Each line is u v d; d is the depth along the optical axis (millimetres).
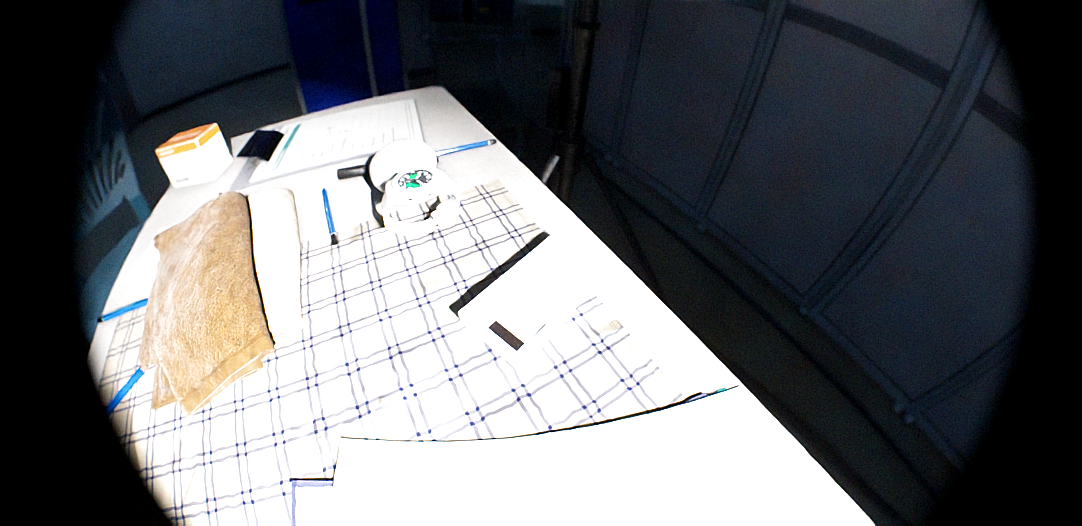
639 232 1446
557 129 580
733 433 162
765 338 1020
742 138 1154
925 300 618
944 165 508
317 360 176
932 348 589
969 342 460
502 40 1313
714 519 119
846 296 903
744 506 123
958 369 487
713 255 1365
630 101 1633
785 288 1146
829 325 979
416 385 178
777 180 1073
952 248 520
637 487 138
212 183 316
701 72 1208
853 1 590
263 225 221
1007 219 341
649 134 1599
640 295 256
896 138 632
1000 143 329
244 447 113
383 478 127
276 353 170
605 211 1546
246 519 81
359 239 272
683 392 190
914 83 526
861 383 827
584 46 461
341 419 149
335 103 1509
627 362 207
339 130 446
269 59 3758
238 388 141
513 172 385
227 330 138
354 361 182
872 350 814
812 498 120
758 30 920
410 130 452
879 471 544
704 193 1408
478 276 256
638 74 1516
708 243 1428
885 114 642
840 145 812
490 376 191
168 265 145
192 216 174
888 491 477
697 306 1133
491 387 185
